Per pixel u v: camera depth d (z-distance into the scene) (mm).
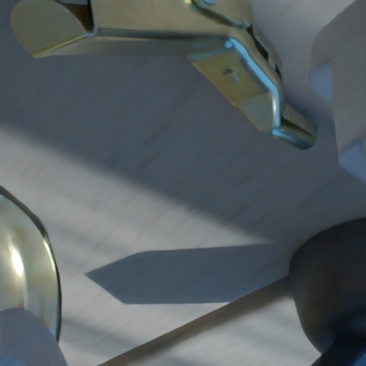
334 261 140
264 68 99
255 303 187
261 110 104
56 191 150
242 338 200
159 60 111
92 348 229
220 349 210
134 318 202
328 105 113
